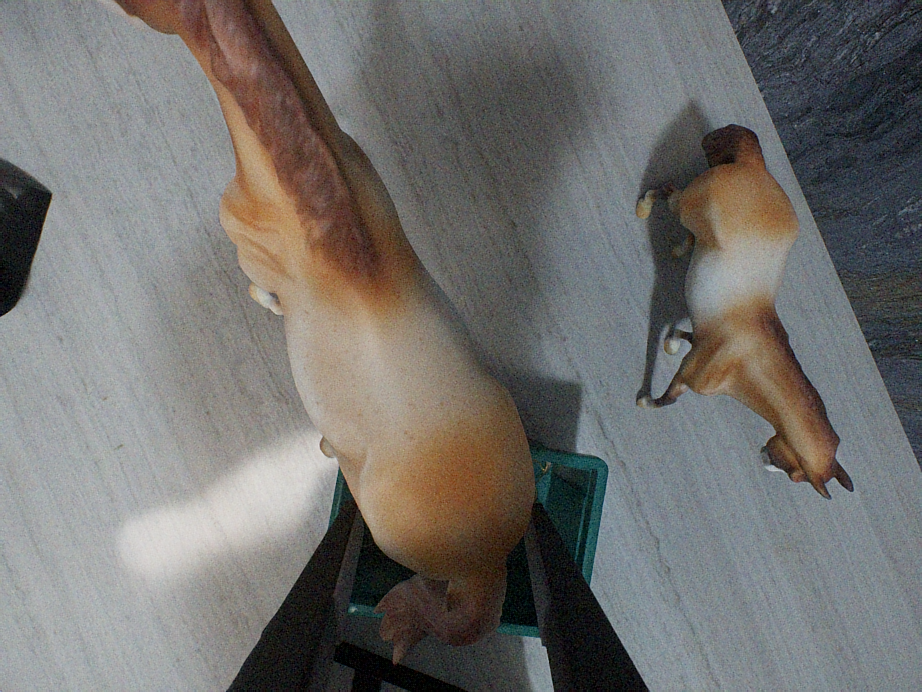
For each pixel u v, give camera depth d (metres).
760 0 0.385
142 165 0.374
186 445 0.374
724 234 0.288
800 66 0.378
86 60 0.371
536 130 0.402
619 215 0.407
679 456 0.410
